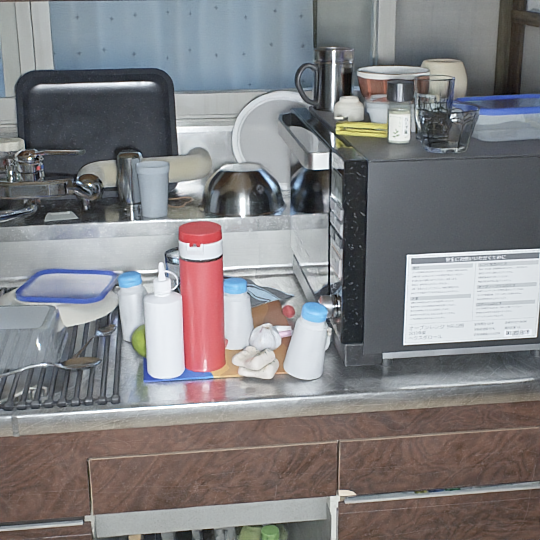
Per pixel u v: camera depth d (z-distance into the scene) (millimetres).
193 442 1396
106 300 1705
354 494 1460
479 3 3618
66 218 1872
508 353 1520
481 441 1462
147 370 1437
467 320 1447
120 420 1334
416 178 1365
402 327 1436
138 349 1475
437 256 1407
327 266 1505
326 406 1371
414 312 1430
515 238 1415
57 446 1368
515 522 1517
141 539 1688
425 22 3613
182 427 1386
